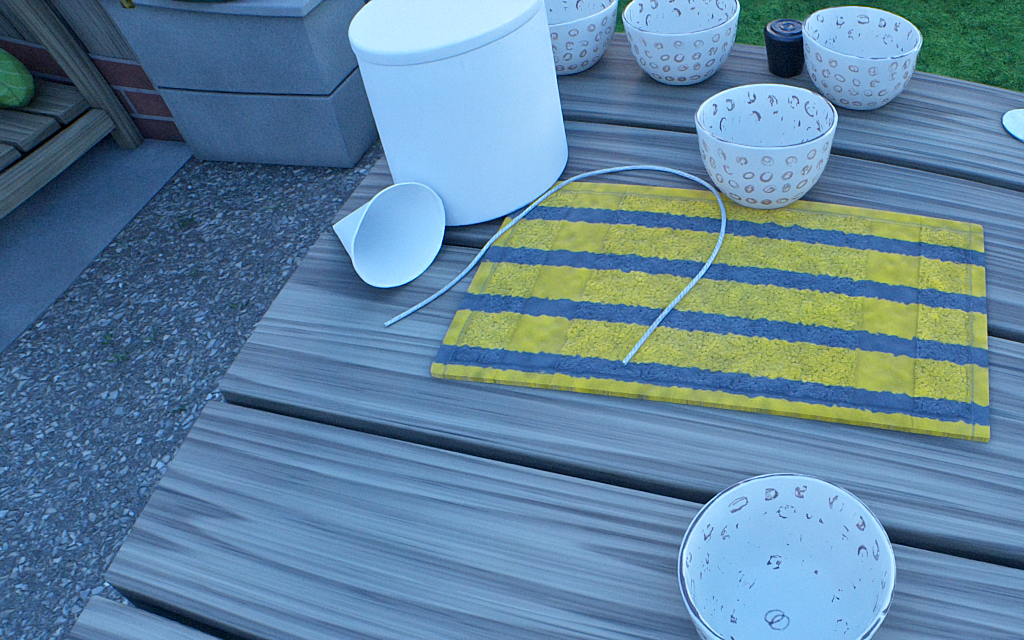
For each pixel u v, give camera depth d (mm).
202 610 405
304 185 1722
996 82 2021
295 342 502
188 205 1690
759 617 420
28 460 1309
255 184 1727
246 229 1644
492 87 481
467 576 427
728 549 417
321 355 497
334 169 1751
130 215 1665
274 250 1608
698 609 393
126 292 1539
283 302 520
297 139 1691
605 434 476
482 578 427
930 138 632
